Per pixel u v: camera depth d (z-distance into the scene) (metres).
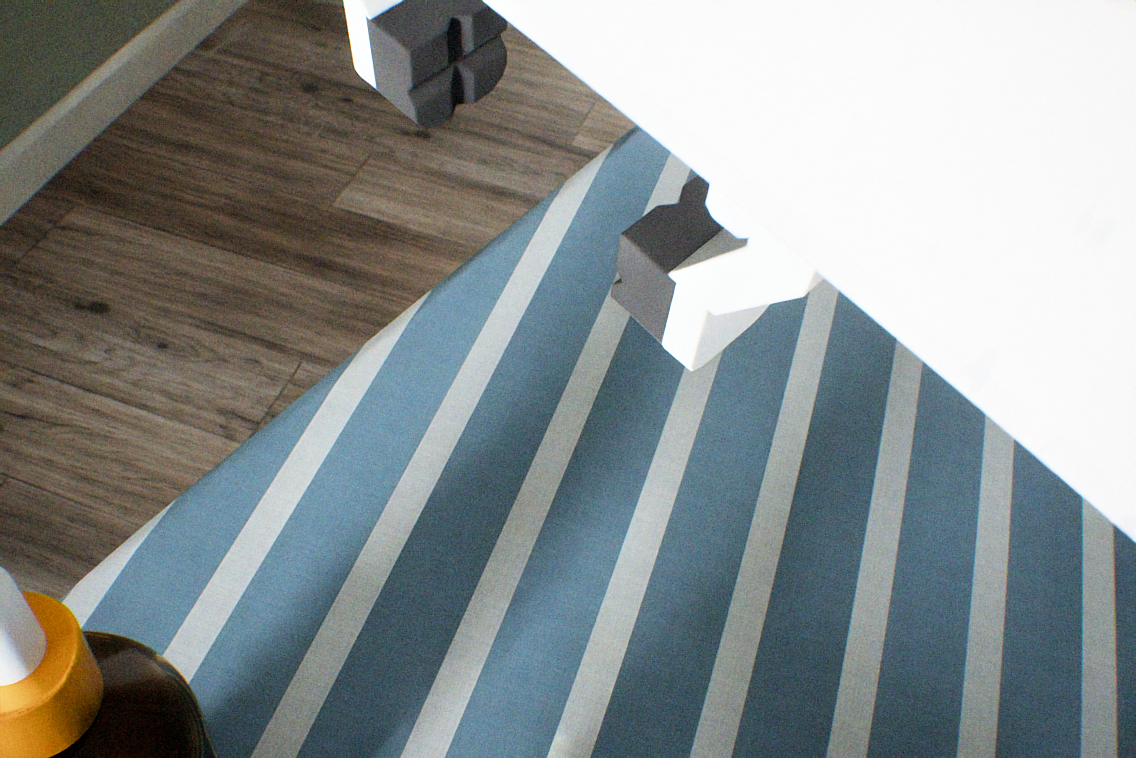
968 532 0.327
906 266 0.081
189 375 1.462
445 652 0.284
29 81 1.610
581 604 0.298
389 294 1.605
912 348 0.088
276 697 0.270
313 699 0.271
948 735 0.281
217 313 1.545
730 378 0.361
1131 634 0.307
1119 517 0.080
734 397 0.355
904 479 0.339
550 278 0.385
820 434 0.348
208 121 1.848
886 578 0.313
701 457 0.337
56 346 1.473
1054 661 0.299
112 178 1.723
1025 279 0.072
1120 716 0.289
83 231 1.633
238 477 0.314
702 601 0.302
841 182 0.081
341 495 0.314
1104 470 0.077
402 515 0.311
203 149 1.794
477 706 0.274
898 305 0.084
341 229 1.691
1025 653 0.300
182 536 0.299
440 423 0.336
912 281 0.081
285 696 0.271
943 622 0.304
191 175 1.746
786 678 0.288
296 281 1.604
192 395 1.440
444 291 0.375
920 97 0.070
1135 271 0.065
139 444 1.376
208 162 1.772
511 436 0.335
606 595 0.300
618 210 0.414
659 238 0.130
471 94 0.161
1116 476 0.077
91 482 1.330
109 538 1.279
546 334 0.366
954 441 0.352
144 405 1.420
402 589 0.295
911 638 0.300
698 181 0.135
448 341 0.359
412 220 1.722
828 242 0.086
